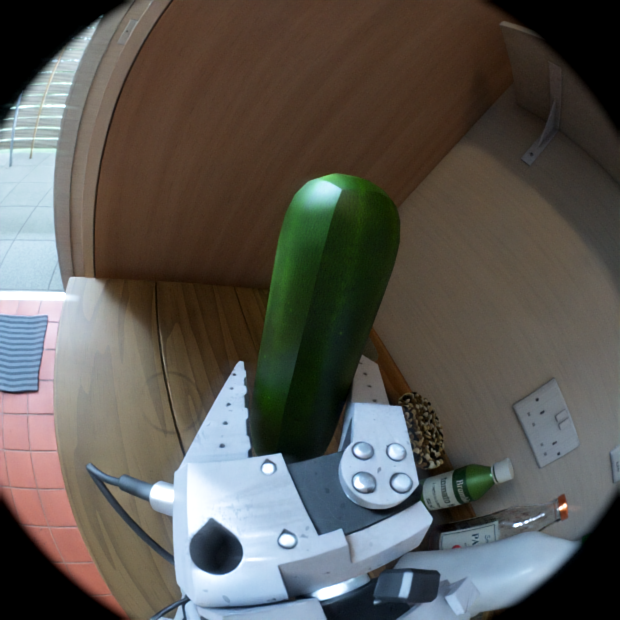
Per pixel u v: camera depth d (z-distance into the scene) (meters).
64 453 0.090
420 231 0.382
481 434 0.284
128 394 0.166
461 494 0.206
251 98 0.161
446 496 0.222
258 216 0.300
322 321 0.066
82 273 0.674
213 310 0.300
